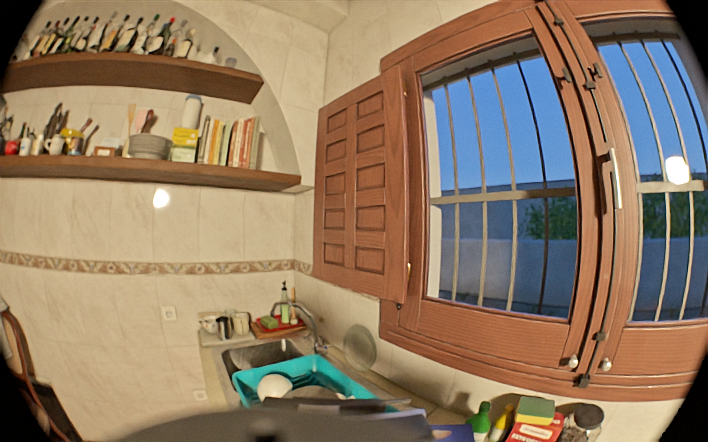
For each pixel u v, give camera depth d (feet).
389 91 2.204
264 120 3.798
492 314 1.472
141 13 1.718
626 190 0.717
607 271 0.791
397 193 2.111
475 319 1.577
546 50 1.043
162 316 2.659
